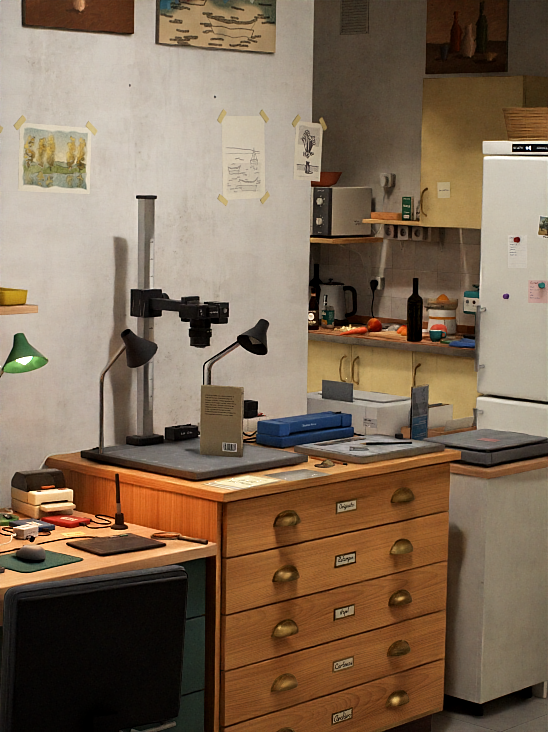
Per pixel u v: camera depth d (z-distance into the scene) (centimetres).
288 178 556.1
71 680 338.6
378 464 486.6
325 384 581.7
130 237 509.0
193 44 517.9
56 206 487.6
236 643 451.5
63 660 336.6
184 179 522.7
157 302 489.5
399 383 820.8
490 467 530.9
